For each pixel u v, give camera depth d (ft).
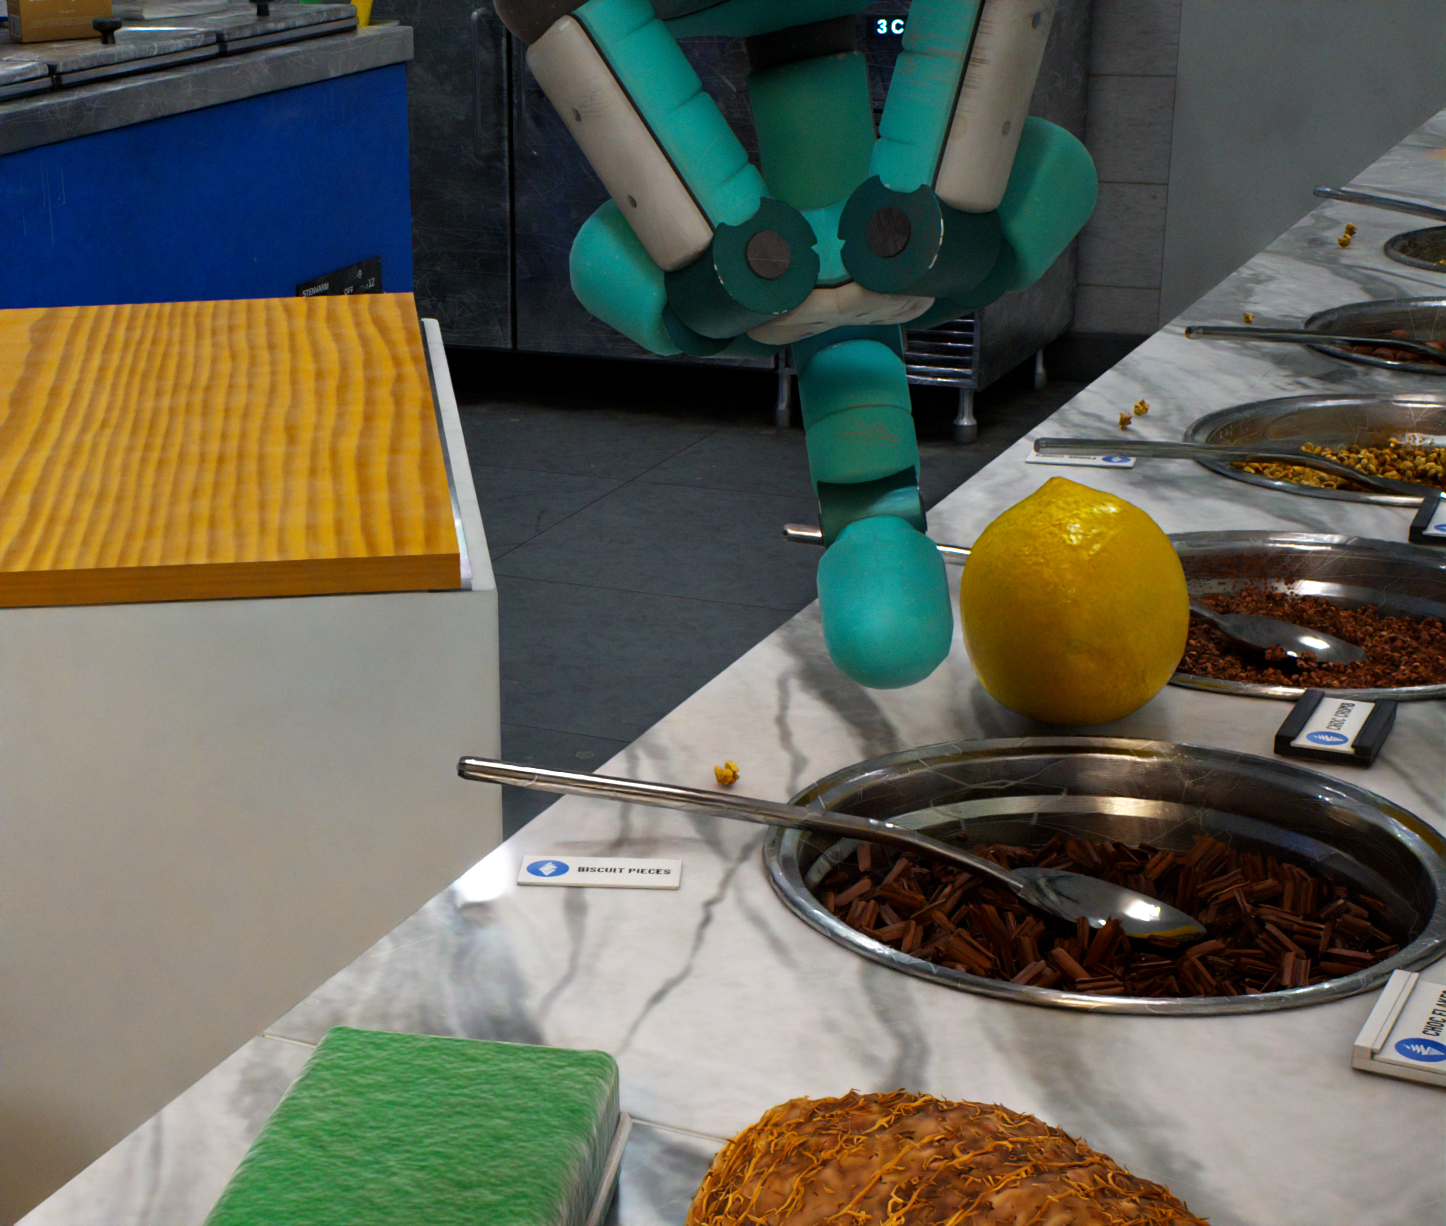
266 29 9.757
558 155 15.805
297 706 4.704
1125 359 3.960
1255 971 2.097
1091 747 2.427
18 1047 4.952
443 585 4.623
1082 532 2.367
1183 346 4.028
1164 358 3.956
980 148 1.248
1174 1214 1.266
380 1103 1.639
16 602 4.624
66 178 8.594
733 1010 1.957
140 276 9.047
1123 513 2.388
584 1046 1.912
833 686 2.627
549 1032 1.936
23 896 4.835
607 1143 1.654
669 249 1.295
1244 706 2.523
